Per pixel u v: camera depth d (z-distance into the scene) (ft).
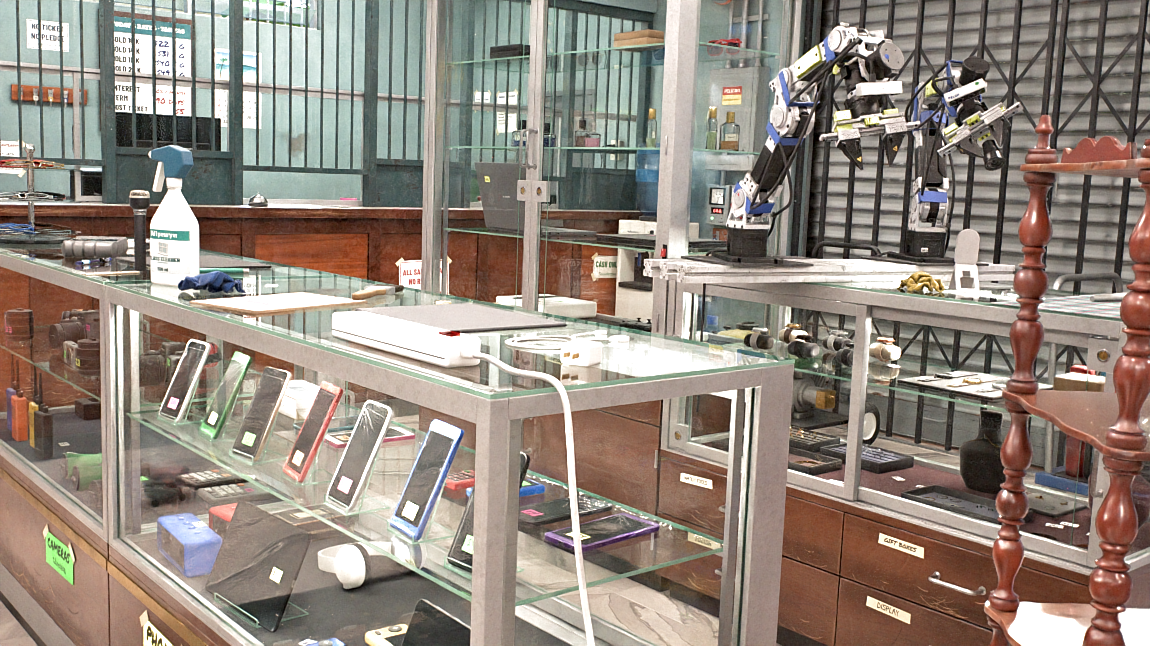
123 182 15.182
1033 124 15.540
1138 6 14.851
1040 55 15.901
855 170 18.398
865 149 18.173
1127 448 4.582
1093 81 14.855
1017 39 15.696
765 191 8.748
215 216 15.386
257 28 16.096
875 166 18.070
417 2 24.418
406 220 17.408
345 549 6.556
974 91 8.488
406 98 17.772
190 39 21.360
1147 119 14.401
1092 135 14.904
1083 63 14.966
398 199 17.913
